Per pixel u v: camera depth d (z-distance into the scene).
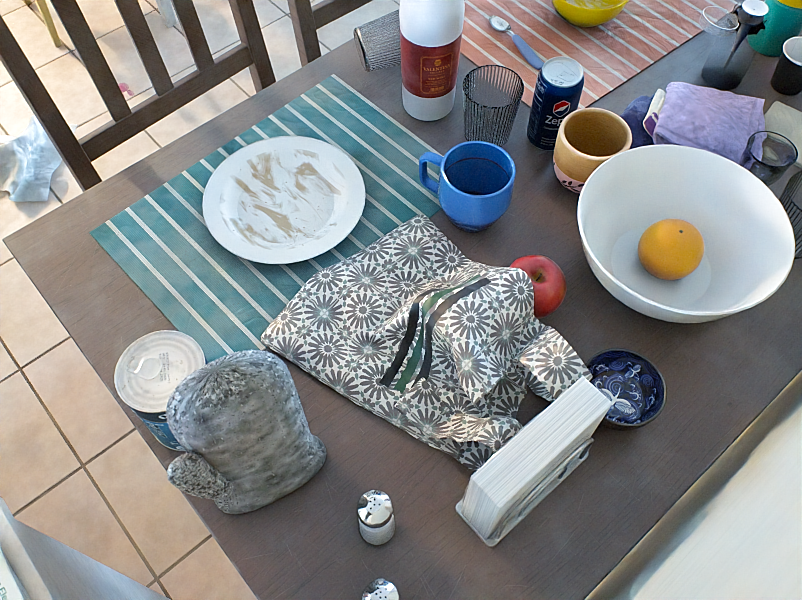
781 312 0.843
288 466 0.683
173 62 2.172
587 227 0.855
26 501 1.485
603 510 0.725
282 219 0.911
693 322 0.776
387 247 0.876
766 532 0.360
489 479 0.614
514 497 0.615
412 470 0.748
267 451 0.623
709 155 0.853
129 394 0.677
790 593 0.244
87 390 1.614
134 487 1.498
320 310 0.829
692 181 0.880
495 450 0.702
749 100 0.993
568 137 0.928
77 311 0.852
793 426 0.640
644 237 0.835
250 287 0.864
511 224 0.913
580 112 0.897
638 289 0.855
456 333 0.742
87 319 0.846
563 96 0.879
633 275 0.865
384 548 0.708
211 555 1.426
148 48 1.198
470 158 0.893
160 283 0.868
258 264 0.882
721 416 0.776
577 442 0.668
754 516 0.427
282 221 0.909
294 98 1.033
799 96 1.026
